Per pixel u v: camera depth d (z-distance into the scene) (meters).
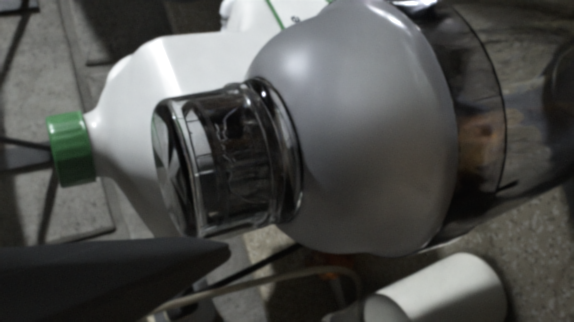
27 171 0.462
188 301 0.339
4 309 0.053
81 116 0.275
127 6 0.574
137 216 0.490
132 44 0.559
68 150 0.264
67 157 0.264
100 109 0.281
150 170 0.254
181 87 0.244
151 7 0.587
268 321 0.494
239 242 0.524
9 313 0.052
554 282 0.273
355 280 0.442
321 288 0.521
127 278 0.064
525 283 0.293
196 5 0.589
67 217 0.463
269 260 0.367
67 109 0.500
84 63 0.531
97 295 0.058
